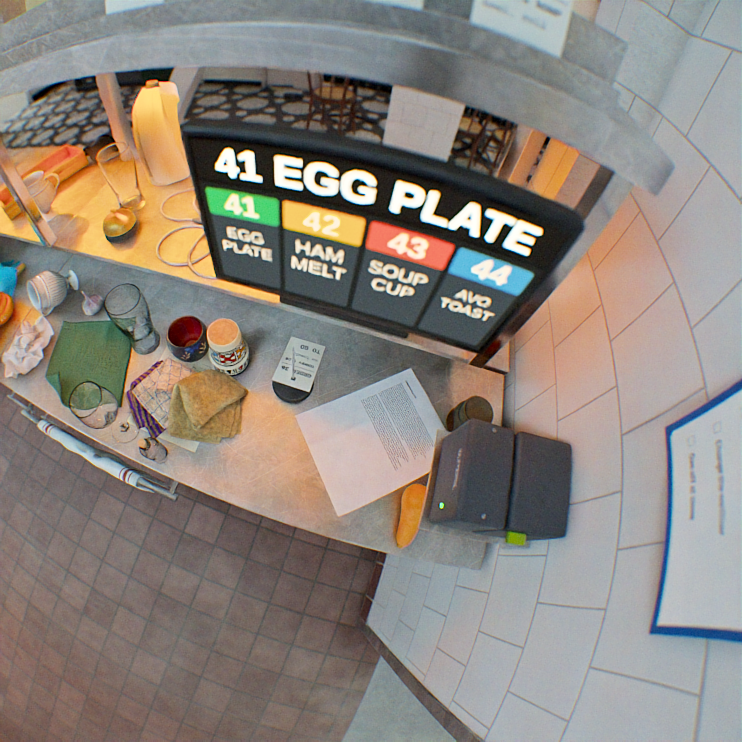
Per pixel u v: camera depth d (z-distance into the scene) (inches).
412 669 22.10
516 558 17.83
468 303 13.24
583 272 19.97
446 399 27.59
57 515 51.60
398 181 9.98
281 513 23.03
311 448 25.50
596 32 5.09
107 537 50.63
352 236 12.58
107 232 27.25
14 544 47.11
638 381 12.44
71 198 32.22
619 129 6.78
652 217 12.30
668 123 9.38
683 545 5.48
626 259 14.94
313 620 45.04
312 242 13.53
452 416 26.59
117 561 48.56
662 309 11.31
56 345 29.69
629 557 8.68
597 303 17.72
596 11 171.51
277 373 27.71
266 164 11.04
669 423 9.38
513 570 17.46
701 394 7.65
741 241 5.49
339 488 23.97
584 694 5.78
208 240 15.54
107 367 28.63
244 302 32.51
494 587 18.51
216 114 129.74
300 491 23.88
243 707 35.83
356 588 47.83
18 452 57.13
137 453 24.95
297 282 15.98
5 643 34.72
